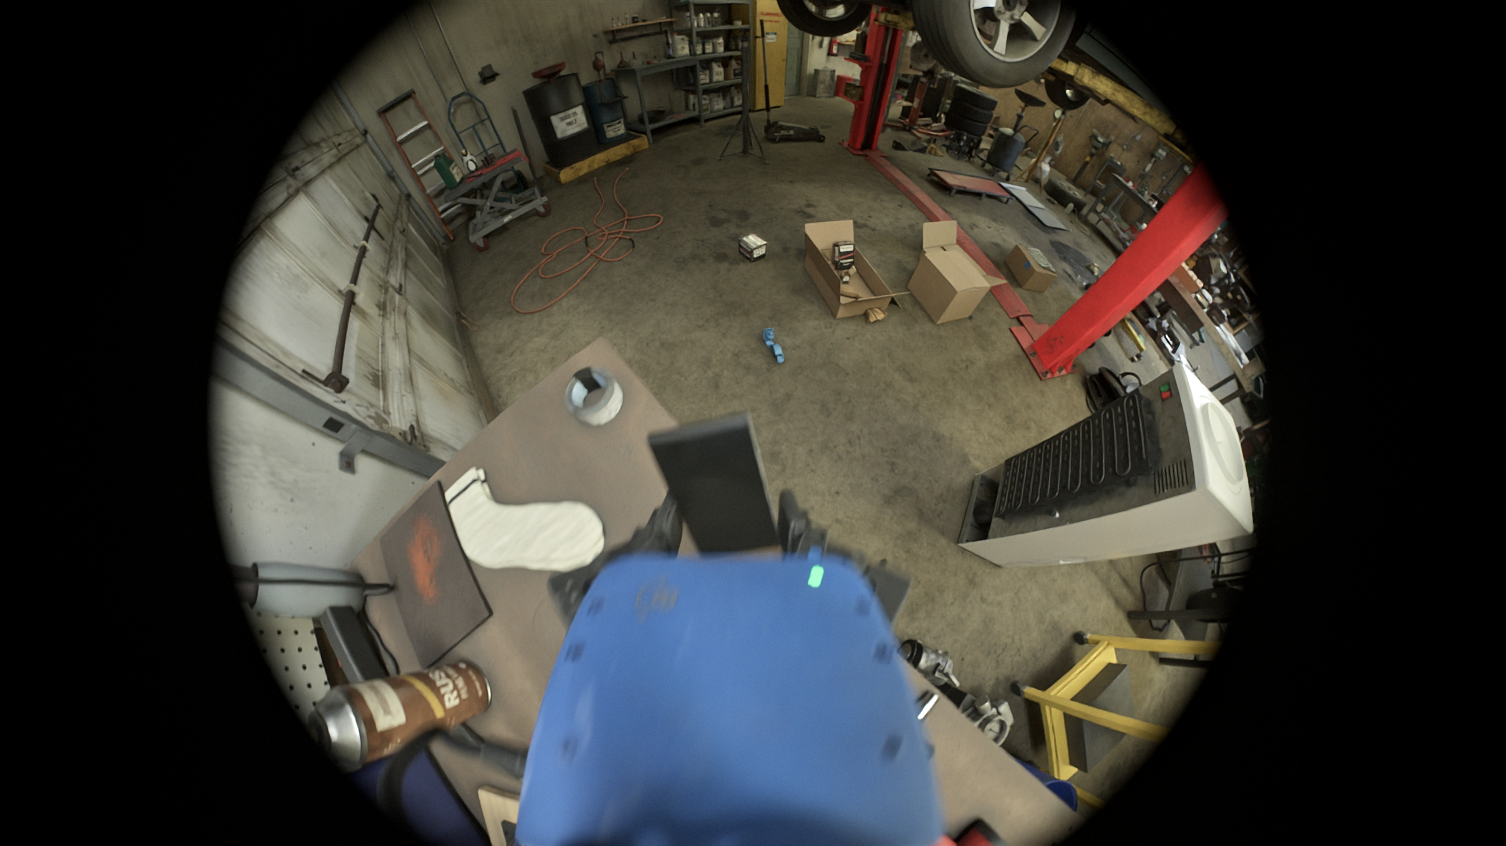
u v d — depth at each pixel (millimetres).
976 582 1057
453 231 2408
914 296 1710
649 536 139
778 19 2297
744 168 2454
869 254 1879
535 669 241
